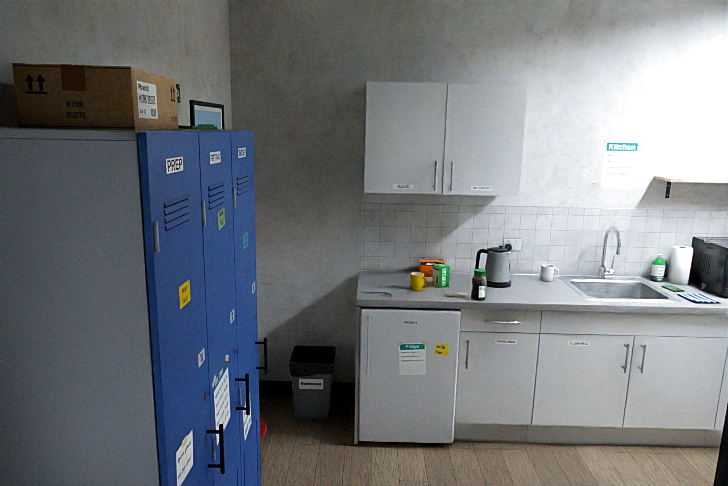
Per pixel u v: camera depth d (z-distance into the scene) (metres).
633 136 3.398
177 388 1.205
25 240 1.051
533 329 3.060
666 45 3.284
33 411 1.127
